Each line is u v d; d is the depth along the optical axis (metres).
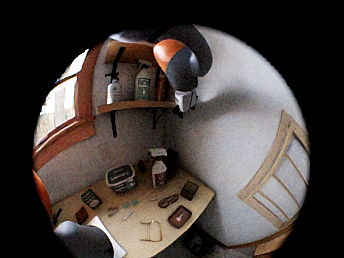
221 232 0.554
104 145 0.396
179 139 0.601
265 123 0.156
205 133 0.429
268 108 0.110
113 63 0.121
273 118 0.109
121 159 0.546
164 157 0.509
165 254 0.568
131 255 0.151
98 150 0.380
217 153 0.417
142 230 0.277
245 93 0.166
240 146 0.300
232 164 0.364
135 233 0.256
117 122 0.394
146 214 0.353
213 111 0.337
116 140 0.450
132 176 0.413
